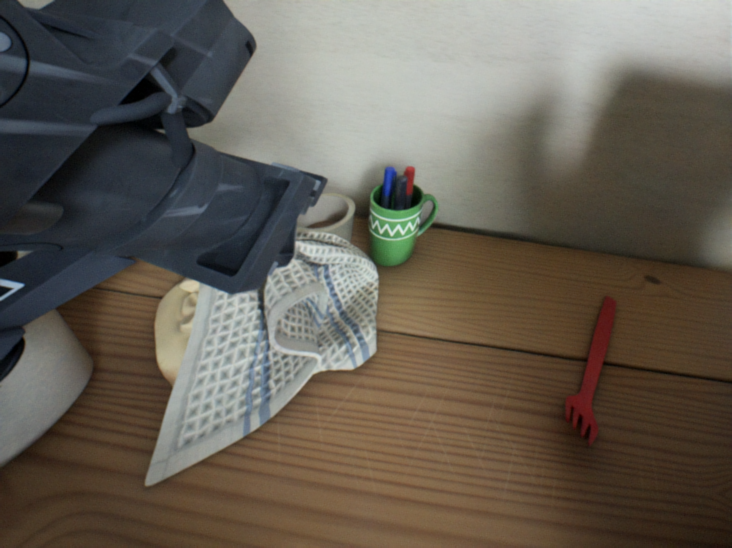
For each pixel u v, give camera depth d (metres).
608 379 0.259
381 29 0.406
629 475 0.198
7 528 0.144
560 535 0.168
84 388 0.200
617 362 0.276
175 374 0.199
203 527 0.153
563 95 0.417
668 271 0.421
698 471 0.205
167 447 0.175
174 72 0.117
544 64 0.409
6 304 0.090
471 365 0.253
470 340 0.275
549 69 0.410
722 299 0.381
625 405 0.240
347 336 0.247
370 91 0.424
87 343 0.227
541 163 0.439
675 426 0.231
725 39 0.396
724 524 0.182
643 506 0.184
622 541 0.169
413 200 0.401
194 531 0.151
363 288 0.306
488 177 0.446
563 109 0.421
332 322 0.268
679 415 0.239
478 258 0.388
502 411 0.223
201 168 0.132
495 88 0.418
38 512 0.150
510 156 0.438
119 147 0.103
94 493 0.158
